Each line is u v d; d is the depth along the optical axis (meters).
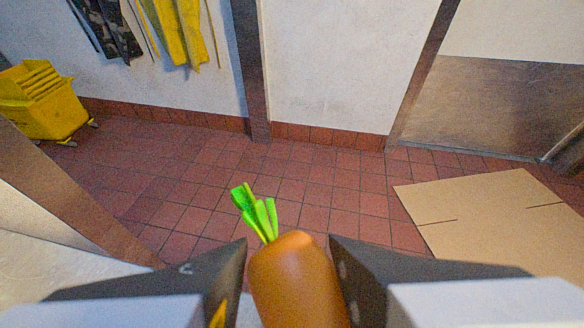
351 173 1.449
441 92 1.310
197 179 1.435
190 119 1.768
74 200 0.400
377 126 1.443
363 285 0.063
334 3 1.040
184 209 1.284
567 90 1.163
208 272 0.061
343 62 1.215
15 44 1.645
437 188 1.349
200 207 1.292
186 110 1.711
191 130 1.783
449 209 1.249
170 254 1.108
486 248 1.098
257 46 1.169
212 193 1.358
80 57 1.594
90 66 1.631
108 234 0.477
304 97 1.416
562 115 1.251
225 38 1.267
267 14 1.135
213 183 1.410
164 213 1.268
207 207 1.290
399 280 0.053
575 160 1.311
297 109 1.490
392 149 1.539
